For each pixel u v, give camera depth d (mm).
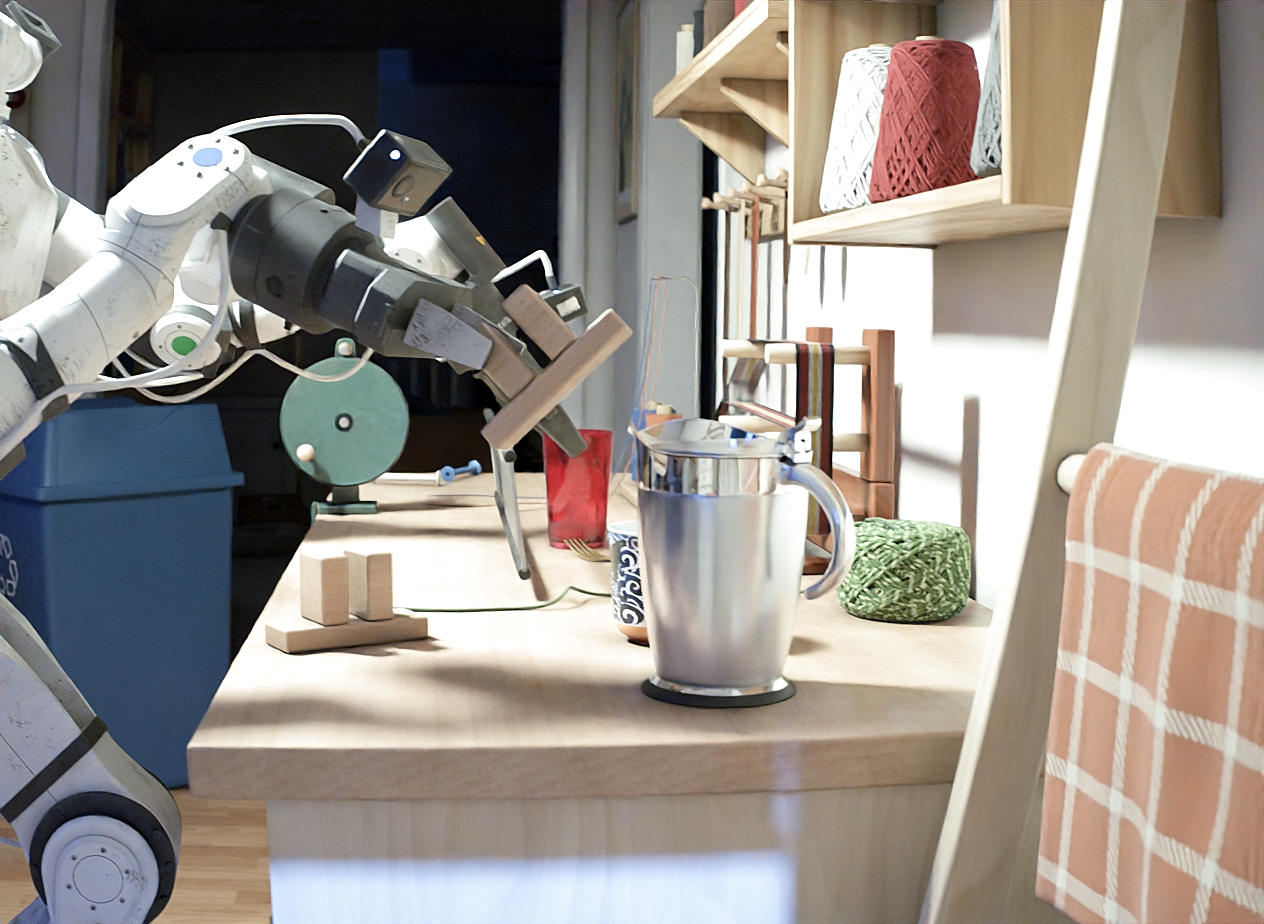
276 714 962
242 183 1094
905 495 1669
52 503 3075
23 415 984
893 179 1283
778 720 972
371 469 1952
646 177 3701
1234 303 944
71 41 4102
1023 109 931
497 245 9060
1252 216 916
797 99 1520
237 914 2651
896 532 1289
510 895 925
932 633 1247
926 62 1274
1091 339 863
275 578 6224
